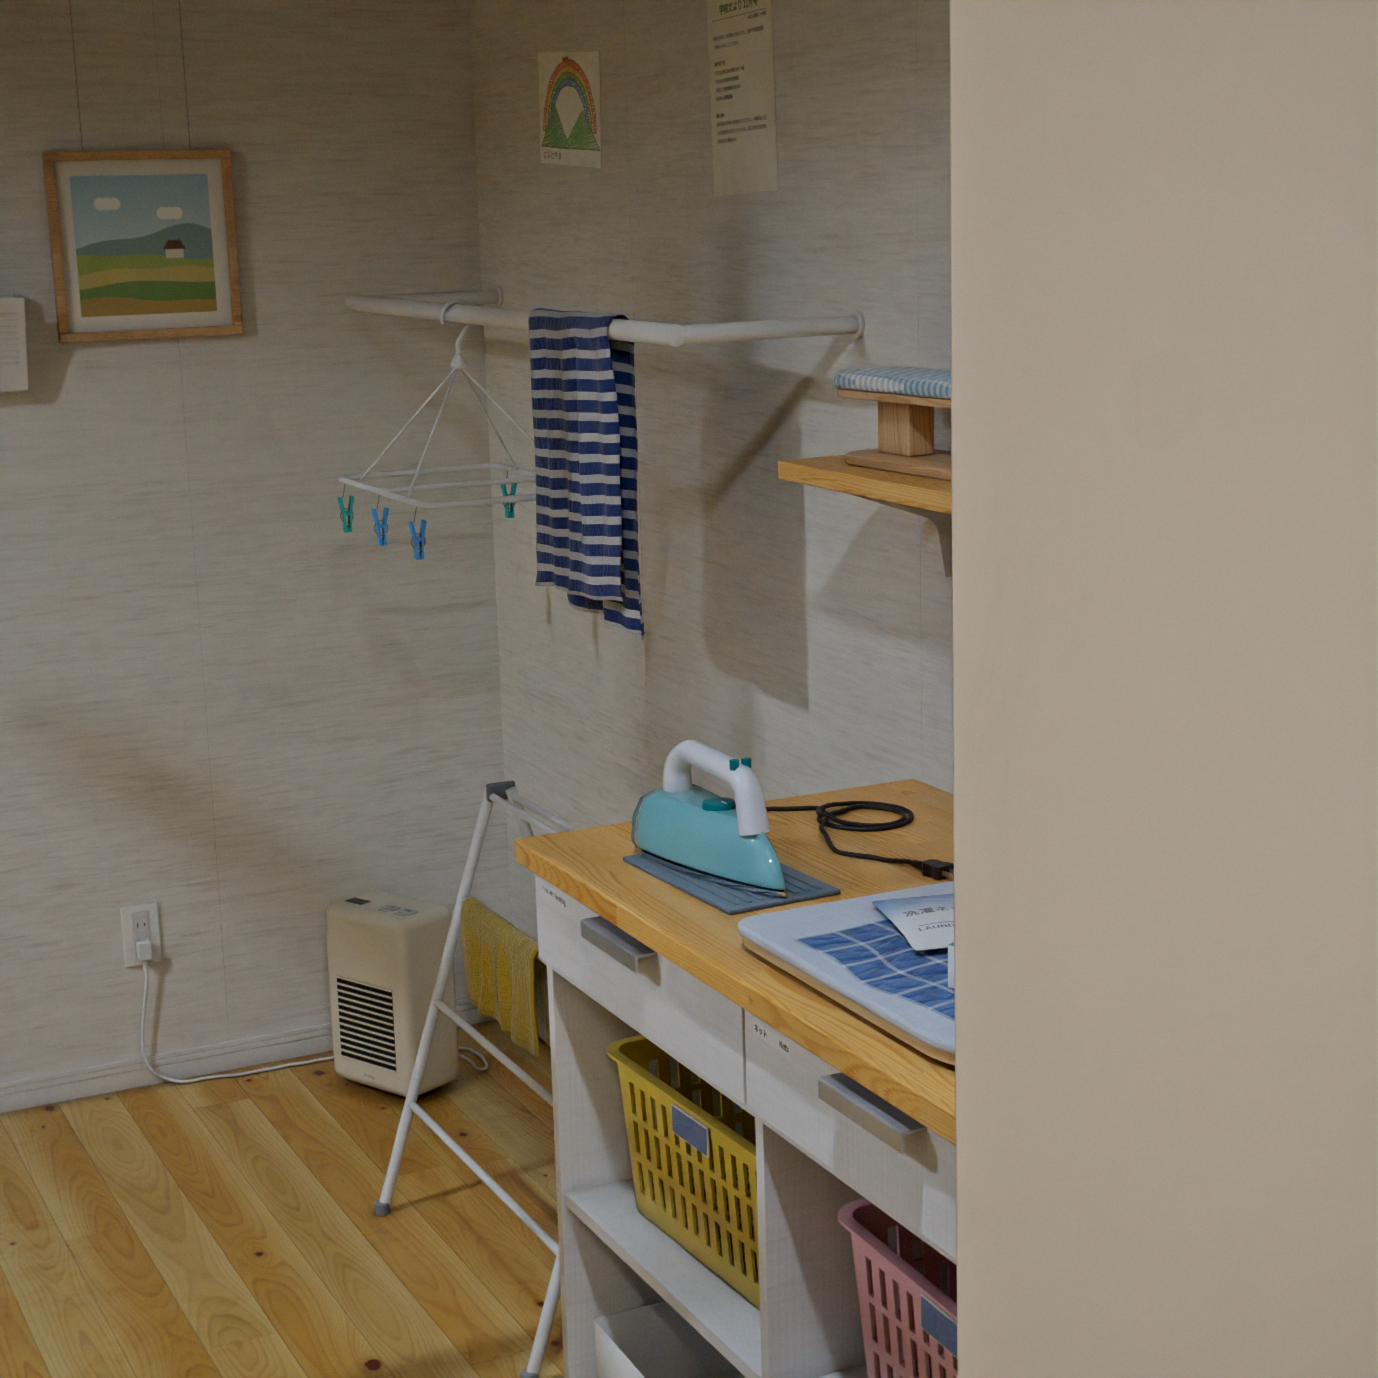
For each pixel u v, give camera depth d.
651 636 4.062
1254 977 0.353
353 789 4.663
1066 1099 0.403
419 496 4.617
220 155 4.317
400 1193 4.049
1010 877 0.411
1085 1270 0.404
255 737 4.557
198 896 4.563
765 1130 2.569
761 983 2.474
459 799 4.765
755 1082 2.532
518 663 4.654
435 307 3.975
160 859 4.517
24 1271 3.801
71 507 4.330
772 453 3.581
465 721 4.741
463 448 4.639
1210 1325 0.374
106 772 4.443
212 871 4.566
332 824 4.656
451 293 4.469
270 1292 3.700
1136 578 0.368
